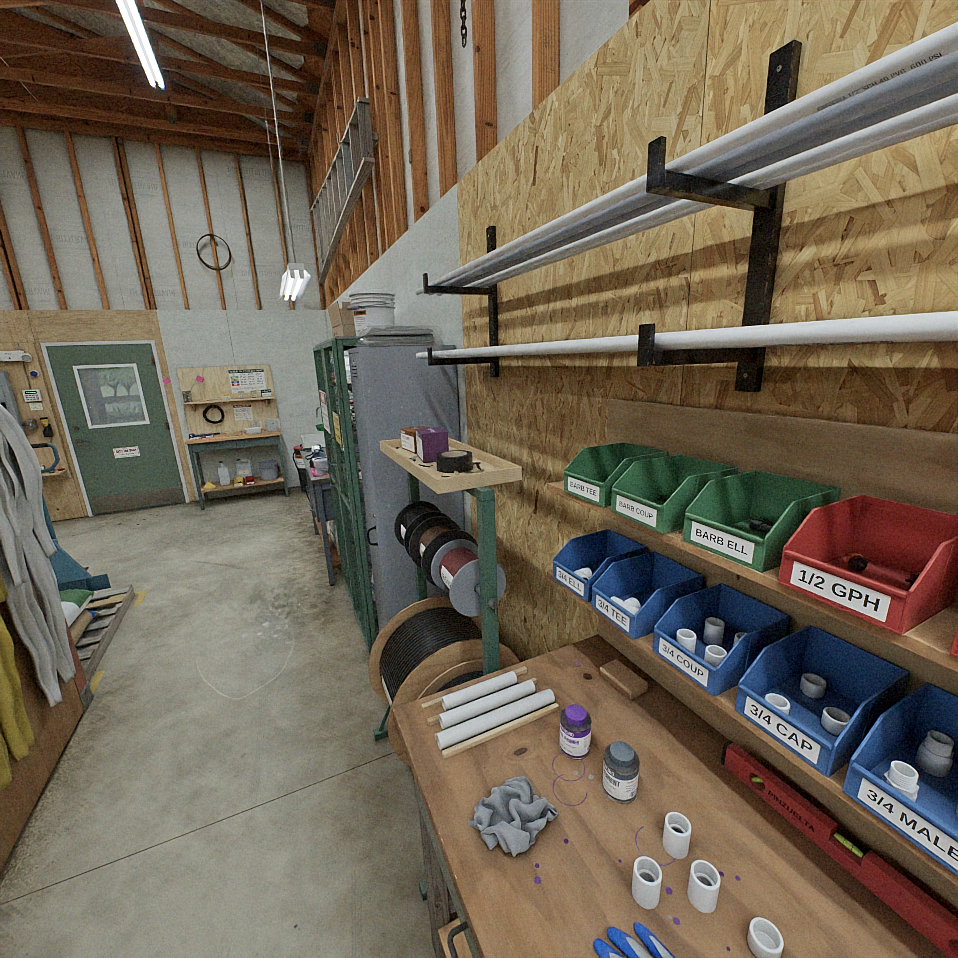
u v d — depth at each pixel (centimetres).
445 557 145.5
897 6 56.2
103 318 503.9
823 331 48.0
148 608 327.6
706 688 74.8
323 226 452.9
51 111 436.0
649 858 69.1
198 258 536.7
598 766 91.4
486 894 69.8
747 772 85.3
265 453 611.9
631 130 98.3
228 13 369.0
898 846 68.8
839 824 76.8
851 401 68.1
